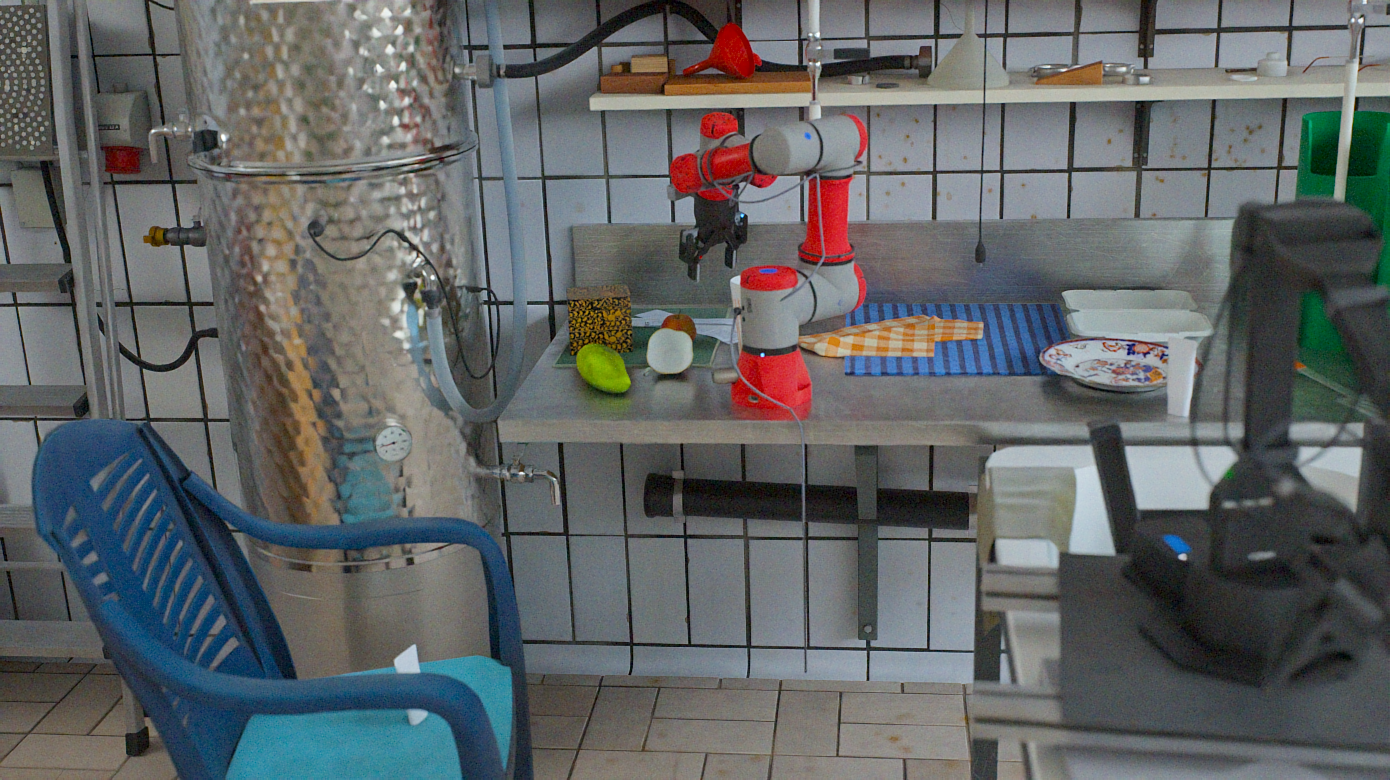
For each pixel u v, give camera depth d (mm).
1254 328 1502
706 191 2717
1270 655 1269
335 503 2703
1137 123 2895
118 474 2287
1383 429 1948
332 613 2769
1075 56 2875
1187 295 2899
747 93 2723
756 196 3018
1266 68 2709
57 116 2930
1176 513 2130
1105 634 1618
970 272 3003
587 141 3020
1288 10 2808
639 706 3201
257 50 2469
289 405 2658
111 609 1983
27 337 3278
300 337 2613
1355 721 1440
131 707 3062
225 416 3286
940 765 2954
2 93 2942
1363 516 1988
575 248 3073
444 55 2611
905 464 3157
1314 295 2649
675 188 2764
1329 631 1224
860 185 2990
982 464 2338
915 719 3115
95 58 3073
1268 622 1524
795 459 3179
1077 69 2697
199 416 3293
